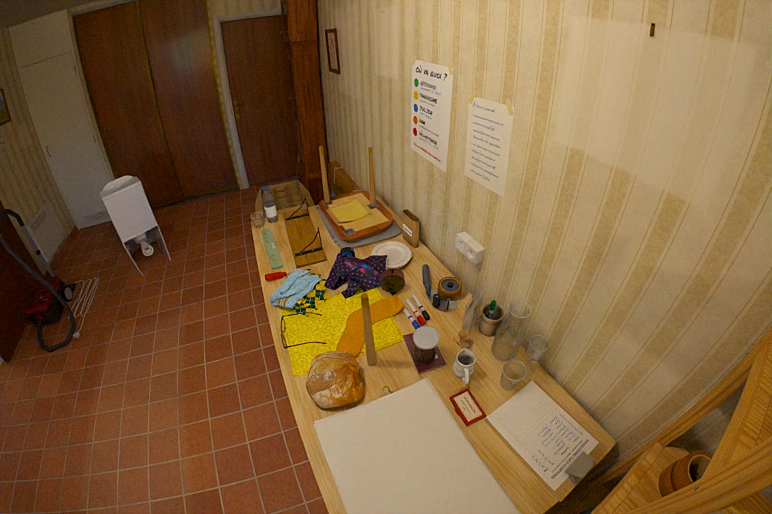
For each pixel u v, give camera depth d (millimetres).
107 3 2132
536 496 566
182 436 1203
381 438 726
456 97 1099
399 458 674
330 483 625
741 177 373
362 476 628
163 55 2704
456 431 738
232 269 2448
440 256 1480
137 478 933
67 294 1842
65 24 1972
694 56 404
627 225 618
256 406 1442
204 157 3392
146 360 1576
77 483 782
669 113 480
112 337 1671
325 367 863
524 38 761
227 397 1464
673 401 516
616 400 678
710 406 380
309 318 1143
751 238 366
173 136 3110
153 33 2552
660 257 549
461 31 978
